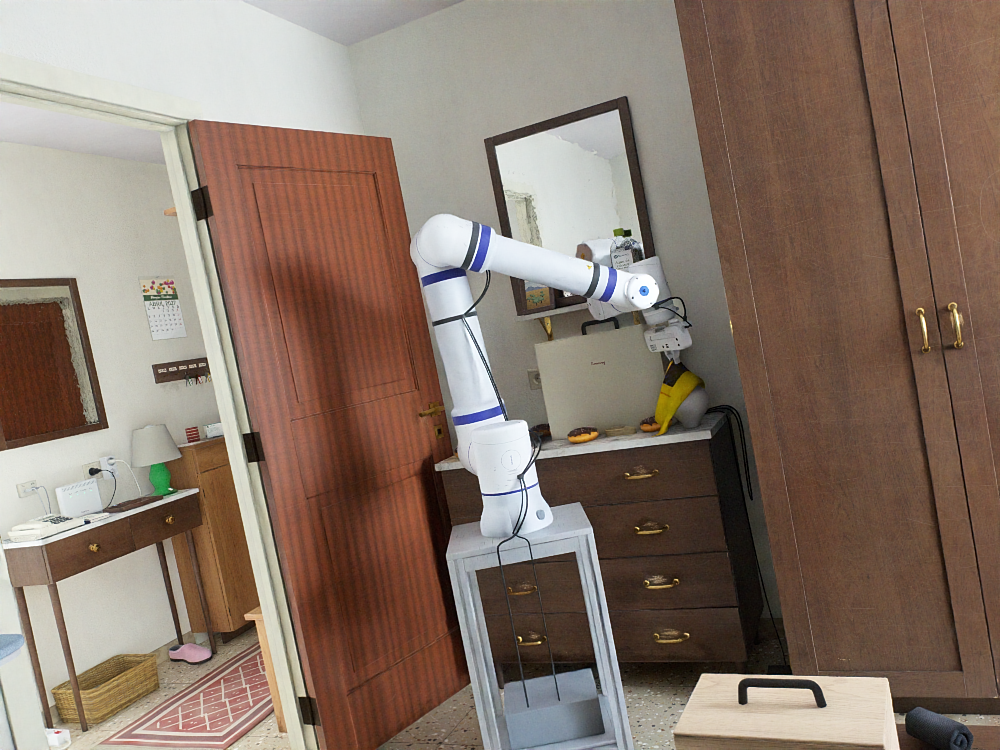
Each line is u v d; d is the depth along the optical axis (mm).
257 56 2745
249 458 2457
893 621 2173
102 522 3382
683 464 2474
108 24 2189
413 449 2888
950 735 1279
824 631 2247
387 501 2774
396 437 2832
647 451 2514
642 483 2534
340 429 2648
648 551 2555
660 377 2655
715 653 2511
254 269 2464
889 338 2088
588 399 2761
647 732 2411
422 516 2892
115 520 3449
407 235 2984
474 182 3129
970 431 2035
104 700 3319
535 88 2985
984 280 1988
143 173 4287
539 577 2718
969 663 2105
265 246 2513
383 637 2695
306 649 2455
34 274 3633
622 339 2688
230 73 2608
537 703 2181
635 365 2682
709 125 2188
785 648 2788
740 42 2138
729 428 2700
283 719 2874
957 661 2123
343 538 2614
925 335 2007
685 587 2522
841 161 2079
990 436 2026
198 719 3133
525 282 3041
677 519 2504
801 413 2197
